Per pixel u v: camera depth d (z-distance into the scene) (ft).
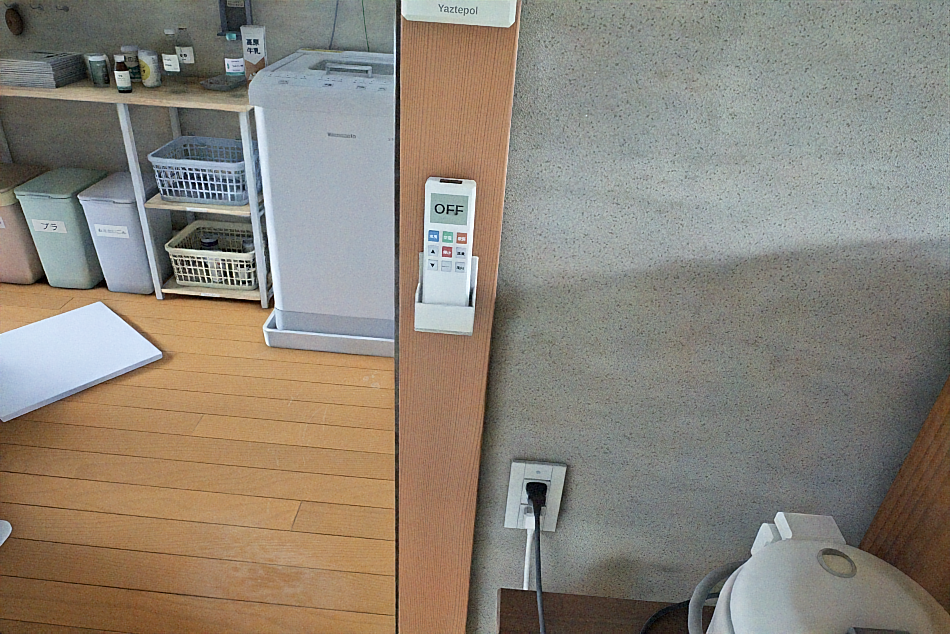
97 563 5.001
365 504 5.705
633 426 2.612
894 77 1.901
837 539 2.066
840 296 2.269
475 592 3.190
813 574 1.905
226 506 5.582
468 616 3.288
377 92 6.263
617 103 1.988
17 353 7.176
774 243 2.186
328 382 7.196
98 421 6.402
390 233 6.945
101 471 5.832
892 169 2.037
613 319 2.370
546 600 2.676
